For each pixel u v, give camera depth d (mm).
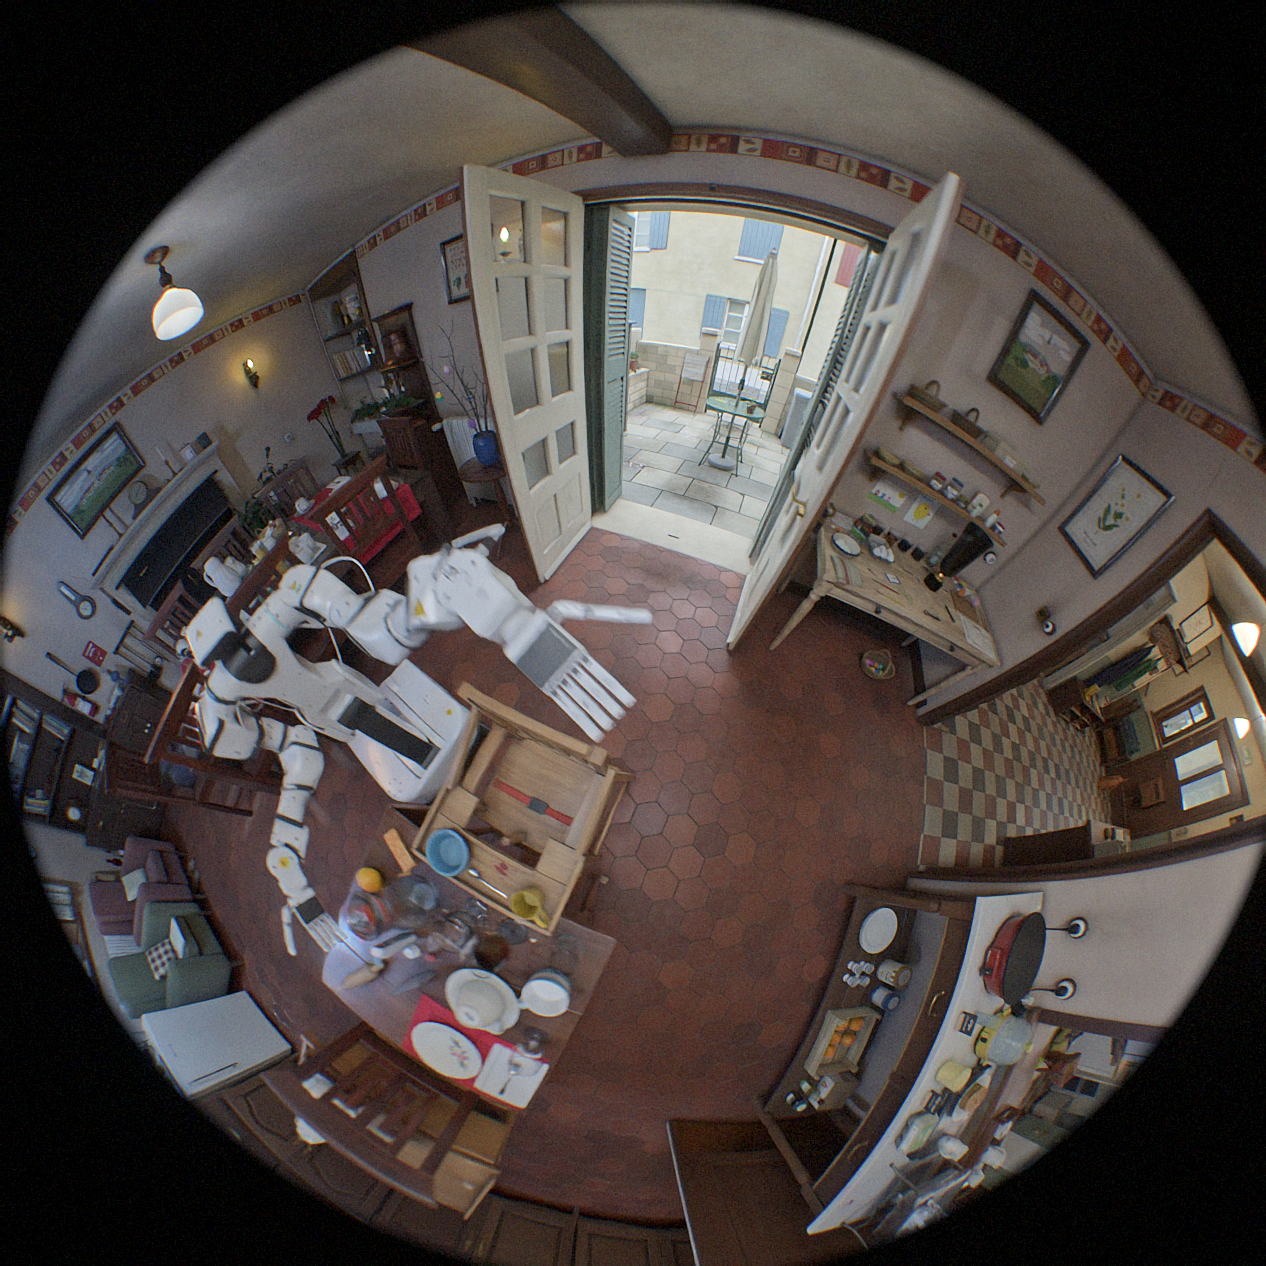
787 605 2052
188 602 794
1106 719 1419
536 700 1552
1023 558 957
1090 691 1272
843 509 1460
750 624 1542
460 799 624
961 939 398
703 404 4032
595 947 490
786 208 385
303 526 1172
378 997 286
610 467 2131
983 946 315
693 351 3365
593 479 2149
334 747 1234
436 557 346
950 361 595
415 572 344
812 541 1648
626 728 1519
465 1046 269
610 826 1264
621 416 1918
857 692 1725
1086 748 1460
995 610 1157
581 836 582
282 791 418
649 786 1376
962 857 1113
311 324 854
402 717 1175
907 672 1842
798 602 2078
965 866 1076
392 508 1301
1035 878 407
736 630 1747
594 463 2021
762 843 1250
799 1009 754
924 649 1779
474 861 552
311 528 1158
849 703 1680
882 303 443
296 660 476
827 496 850
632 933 1003
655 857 1201
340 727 683
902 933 828
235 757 312
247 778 638
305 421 1425
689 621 1902
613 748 1460
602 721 351
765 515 2082
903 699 1719
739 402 2623
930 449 957
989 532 950
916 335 598
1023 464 625
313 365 1157
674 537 2313
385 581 1365
